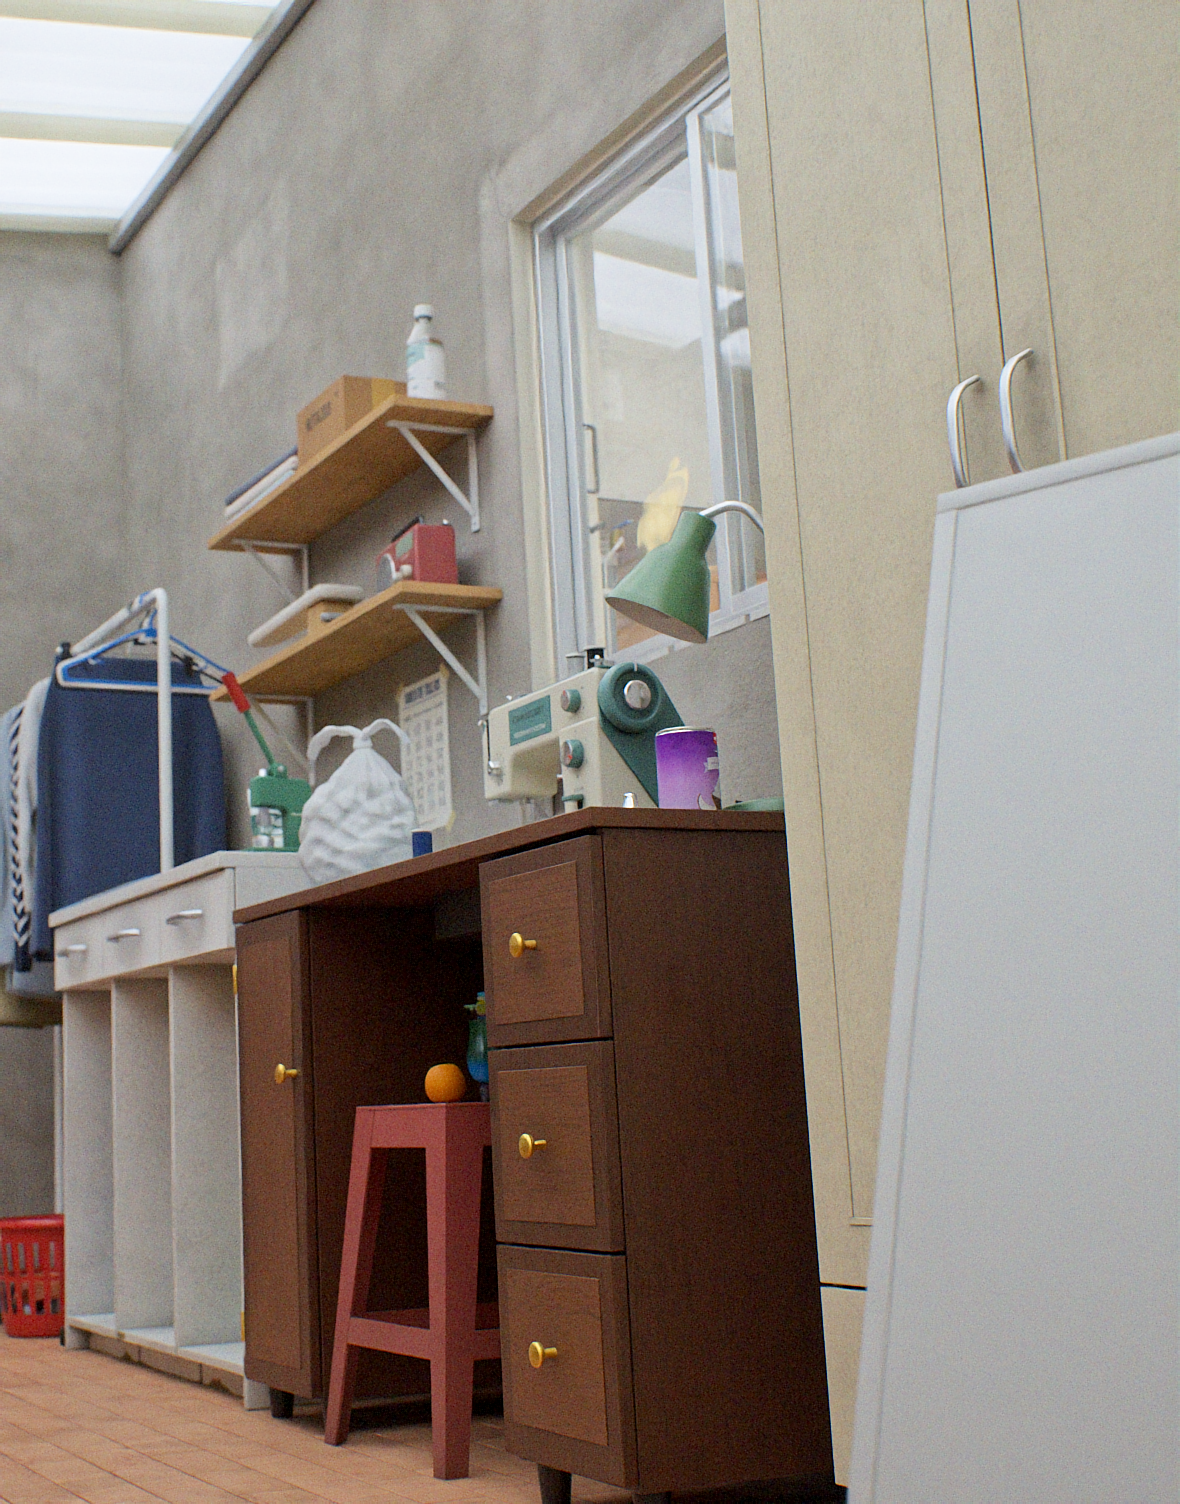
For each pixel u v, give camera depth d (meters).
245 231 5.008
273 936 3.092
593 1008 2.216
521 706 2.842
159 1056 3.923
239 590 4.921
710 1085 2.244
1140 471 1.264
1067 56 1.815
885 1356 1.134
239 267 5.036
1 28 4.765
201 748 4.823
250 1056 3.152
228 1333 3.520
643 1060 2.216
